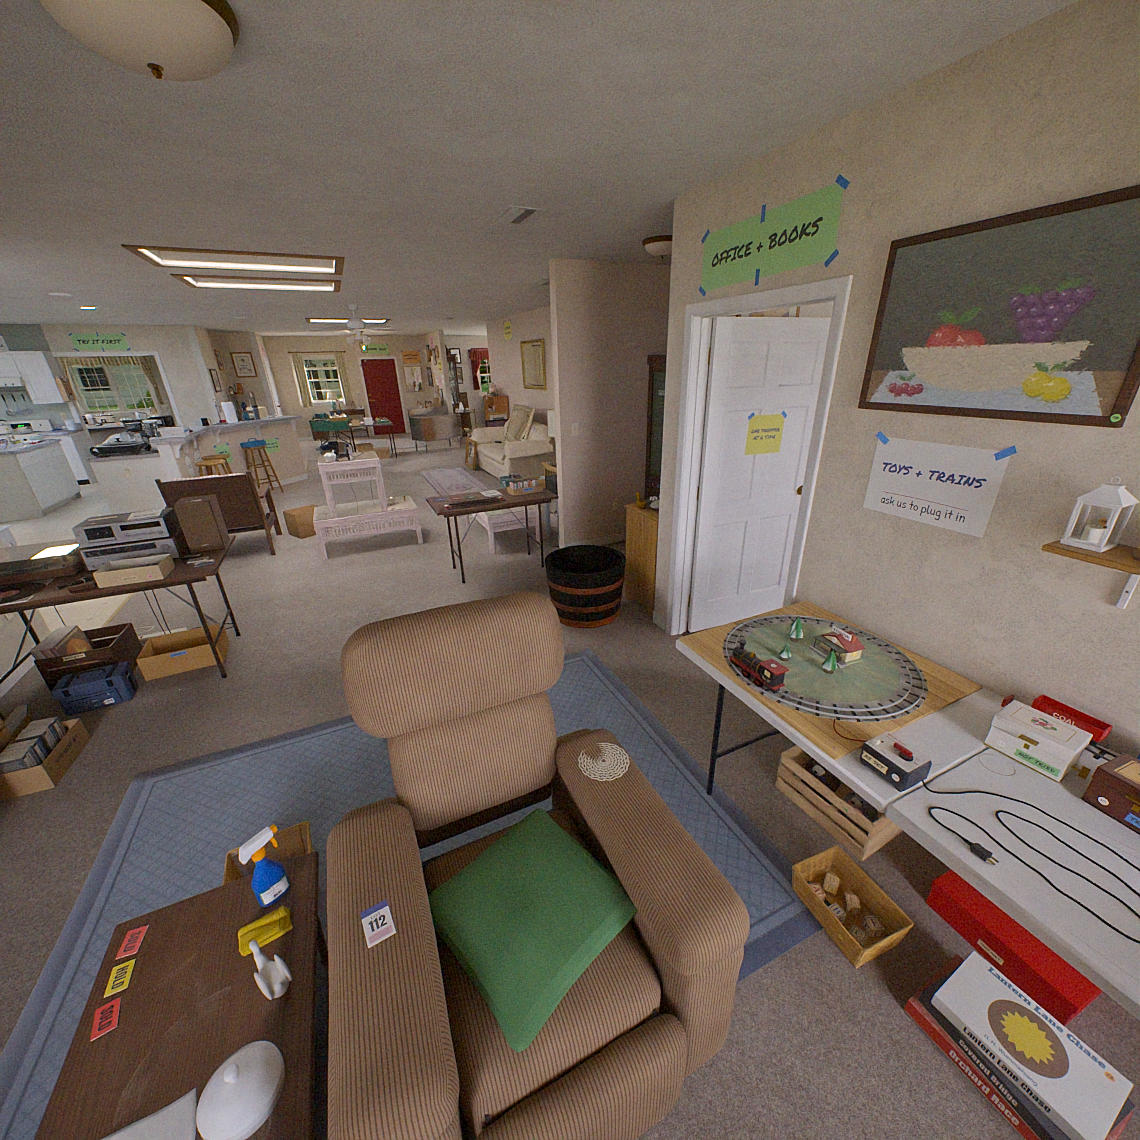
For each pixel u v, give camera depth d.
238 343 10.842
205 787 2.274
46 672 2.894
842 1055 1.356
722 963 1.104
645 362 4.653
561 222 2.977
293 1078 1.020
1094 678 1.413
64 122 1.653
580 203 2.630
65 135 1.742
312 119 1.674
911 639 1.883
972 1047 1.286
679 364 2.815
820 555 2.188
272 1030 1.094
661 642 3.362
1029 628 1.532
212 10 1.106
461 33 1.259
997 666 1.633
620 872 1.241
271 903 1.347
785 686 1.665
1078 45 1.210
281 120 1.675
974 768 1.346
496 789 1.500
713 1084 1.308
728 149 1.997
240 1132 0.895
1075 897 1.023
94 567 2.830
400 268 4.247
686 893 1.134
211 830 2.060
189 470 6.306
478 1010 1.075
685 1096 1.288
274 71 1.399
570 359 4.332
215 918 1.321
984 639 1.653
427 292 5.669
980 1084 1.276
